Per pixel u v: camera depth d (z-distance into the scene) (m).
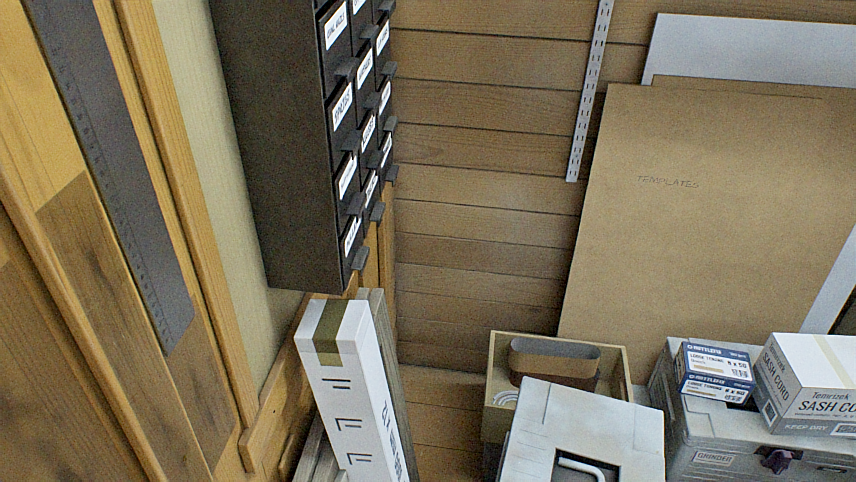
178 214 0.484
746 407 1.380
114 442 0.432
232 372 0.606
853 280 1.440
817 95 1.196
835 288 1.460
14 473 0.339
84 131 0.359
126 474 0.452
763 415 1.334
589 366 1.541
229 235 0.584
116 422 0.432
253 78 0.535
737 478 1.379
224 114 0.547
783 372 1.264
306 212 0.622
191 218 0.487
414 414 1.849
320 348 0.722
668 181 1.338
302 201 0.614
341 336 0.711
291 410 0.842
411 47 1.318
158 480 0.474
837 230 1.355
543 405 1.225
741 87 1.209
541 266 1.652
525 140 1.418
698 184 1.332
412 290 1.786
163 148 0.442
